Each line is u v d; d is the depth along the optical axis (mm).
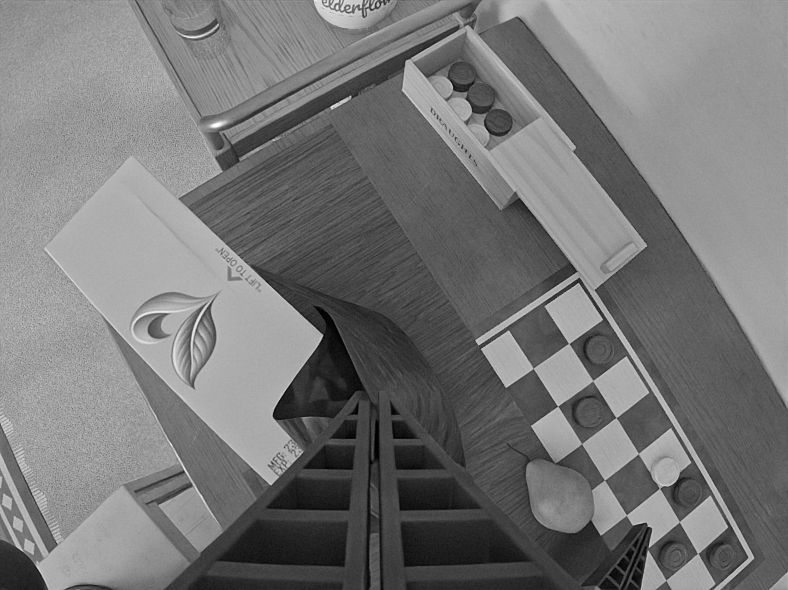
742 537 562
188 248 269
